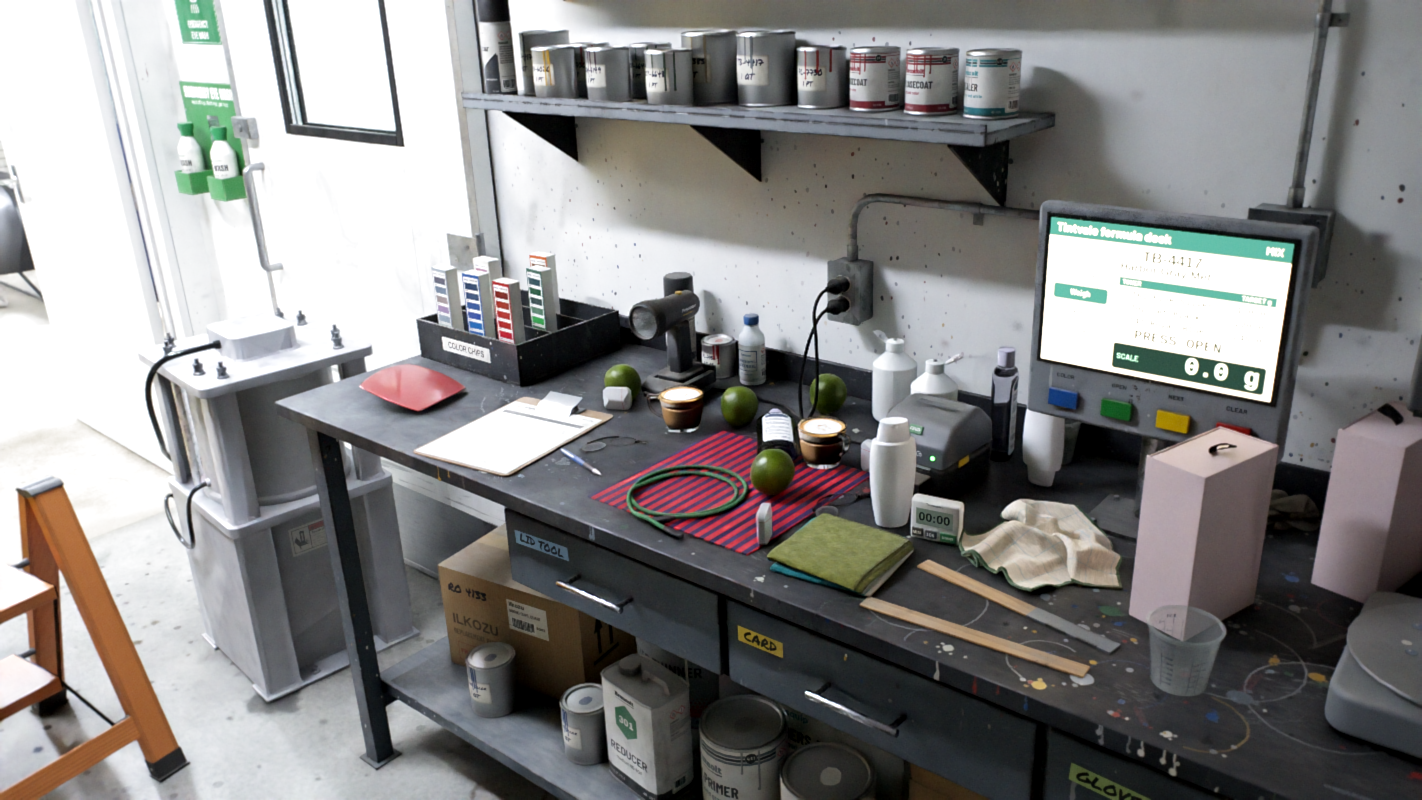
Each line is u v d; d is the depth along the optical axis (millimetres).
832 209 2114
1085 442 1910
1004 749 1389
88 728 2768
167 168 3665
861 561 1550
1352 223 1561
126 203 3728
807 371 2257
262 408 2698
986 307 1969
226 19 3164
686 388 2095
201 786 2553
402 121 2784
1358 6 1478
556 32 2301
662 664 2235
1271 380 1457
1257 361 1461
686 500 1796
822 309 2202
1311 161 1570
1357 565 1443
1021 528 1579
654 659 2246
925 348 2076
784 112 1826
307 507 2777
